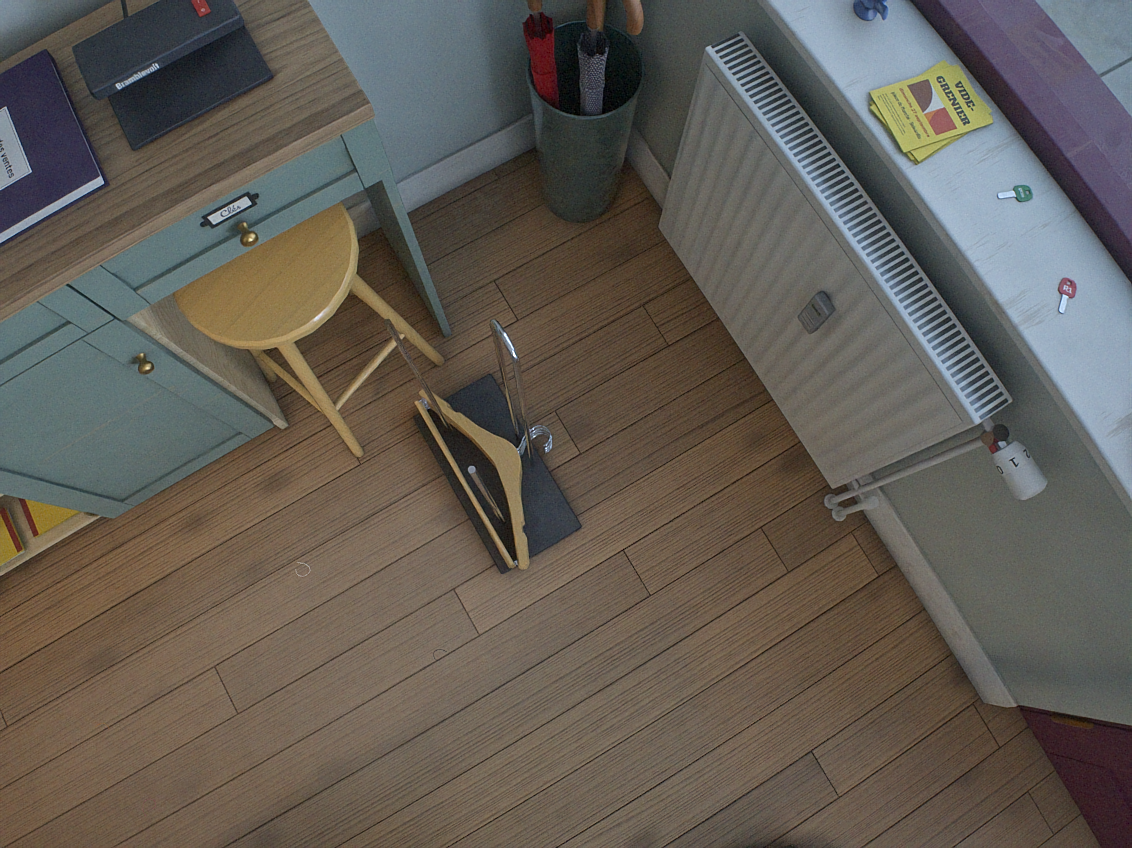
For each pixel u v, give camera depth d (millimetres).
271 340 1183
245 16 959
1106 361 974
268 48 948
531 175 1926
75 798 1605
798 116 1144
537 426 1688
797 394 1524
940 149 1033
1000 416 1155
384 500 1753
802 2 1084
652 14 1464
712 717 1662
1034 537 1227
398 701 1662
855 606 1714
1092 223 1014
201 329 1187
